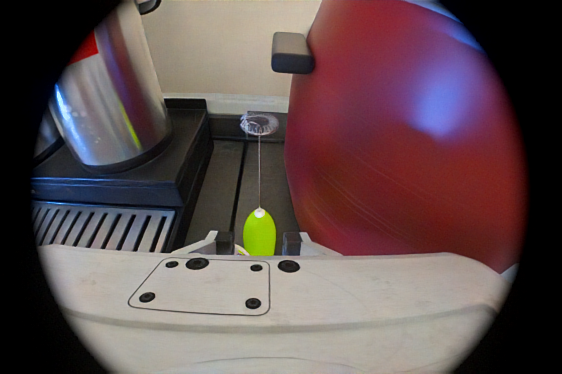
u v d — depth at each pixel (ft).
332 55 0.419
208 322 0.166
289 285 0.221
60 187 0.847
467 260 0.278
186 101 1.168
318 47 0.464
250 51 1.186
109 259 0.238
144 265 0.235
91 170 0.796
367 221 0.462
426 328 0.173
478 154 0.278
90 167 0.788
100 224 0.954
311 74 0.491
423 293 0.211
